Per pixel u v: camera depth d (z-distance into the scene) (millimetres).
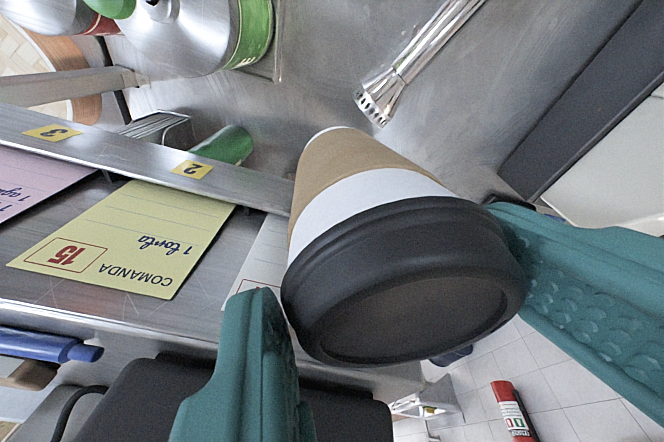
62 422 172
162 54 214
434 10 282
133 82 362
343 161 68
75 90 289
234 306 52
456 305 53
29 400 214
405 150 404
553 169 309
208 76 356
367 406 109
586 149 281
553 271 51
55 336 107
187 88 371
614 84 264
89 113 391
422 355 71
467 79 326
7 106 167
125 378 95
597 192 260
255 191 166
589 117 281
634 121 244
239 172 179
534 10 274
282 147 423
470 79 326
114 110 408
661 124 223
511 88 328
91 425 83
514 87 327
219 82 360
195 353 108
